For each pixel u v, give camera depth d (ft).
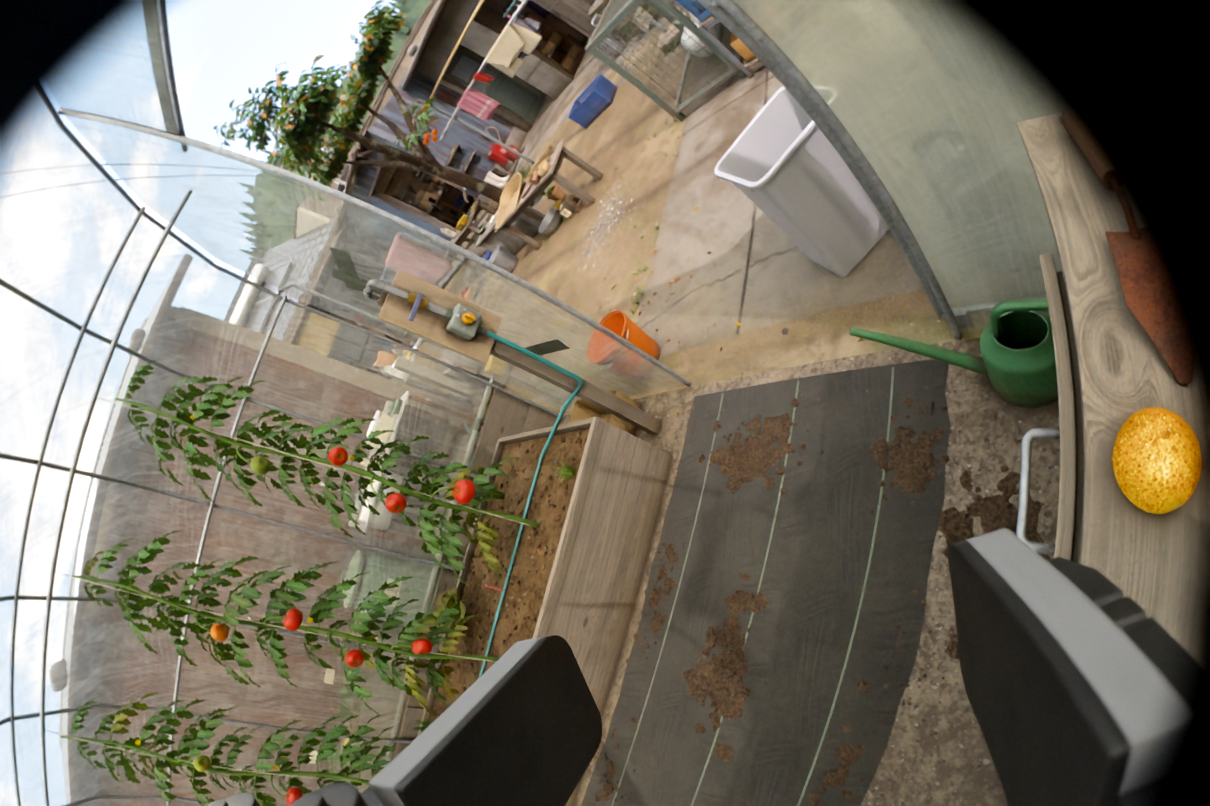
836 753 3.122
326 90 8.999
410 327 4.348
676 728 4.589
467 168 21.172
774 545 4.218
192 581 3.856
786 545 4.102
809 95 1.632
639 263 7.727
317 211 26.645
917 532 3.054
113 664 8.473
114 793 8.331
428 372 11.417
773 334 4.790
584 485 5.162
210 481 9.540
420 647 4.887
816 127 2.805
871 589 3.287
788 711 3.613
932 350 2.779
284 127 8.849
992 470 2.603
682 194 7.072
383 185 28.590
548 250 12.204
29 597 3.575
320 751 4.870
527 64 17.585
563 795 0.202
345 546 11.349
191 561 9.446
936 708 2.588
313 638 4.930
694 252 6.407
